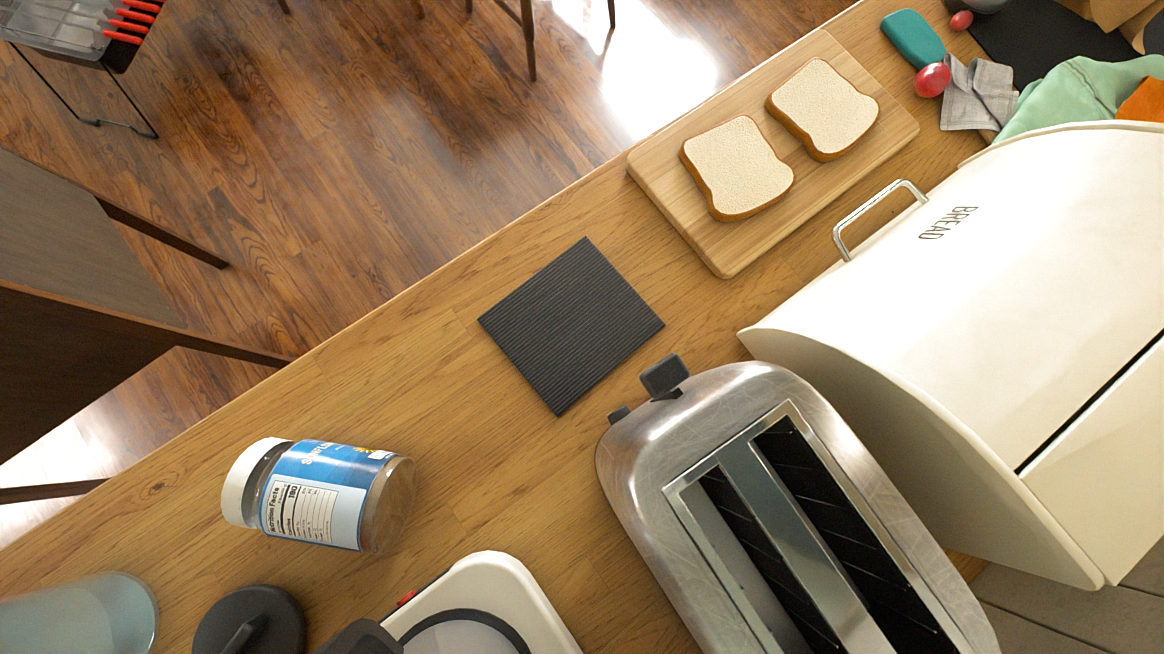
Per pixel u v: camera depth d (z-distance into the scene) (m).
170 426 1.312
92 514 0.428
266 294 1.407
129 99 1.381
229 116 1.534
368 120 1.553
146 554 0.422
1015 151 0.462
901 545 0.271
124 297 0.852
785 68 0.550
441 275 0.493
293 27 1.620
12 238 0.714
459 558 0.433
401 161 1.525
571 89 1.614
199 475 0.439
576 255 0.501
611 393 0.474
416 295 0.487
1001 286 0.347
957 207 0.426
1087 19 0.602
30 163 0.892
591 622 0.426
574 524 0.444
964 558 0.453
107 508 0.429
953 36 0.594
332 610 0.419
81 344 0.802
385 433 0.455
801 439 0.286
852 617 0.261
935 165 0.550
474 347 0.478
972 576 0.450
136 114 1.520
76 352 0.807
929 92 0.545
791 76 0.532
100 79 1.543
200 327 1.377
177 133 1.512
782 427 0.301
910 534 0.273
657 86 1.633
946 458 0.322
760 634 0.257
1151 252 0.338
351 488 0.362
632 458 0.281
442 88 1.593
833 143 0.515
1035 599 0.389
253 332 1.380
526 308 0.485
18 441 0.875
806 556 0.267
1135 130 0.404
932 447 0.328
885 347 0.345
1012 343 0.323
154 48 1.578
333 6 1.647
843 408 0.397
